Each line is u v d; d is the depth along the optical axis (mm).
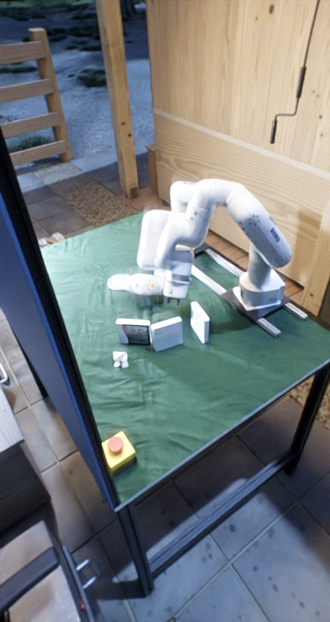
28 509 1715
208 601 1511
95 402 1128
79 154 5119
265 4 2123
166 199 3785
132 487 942
